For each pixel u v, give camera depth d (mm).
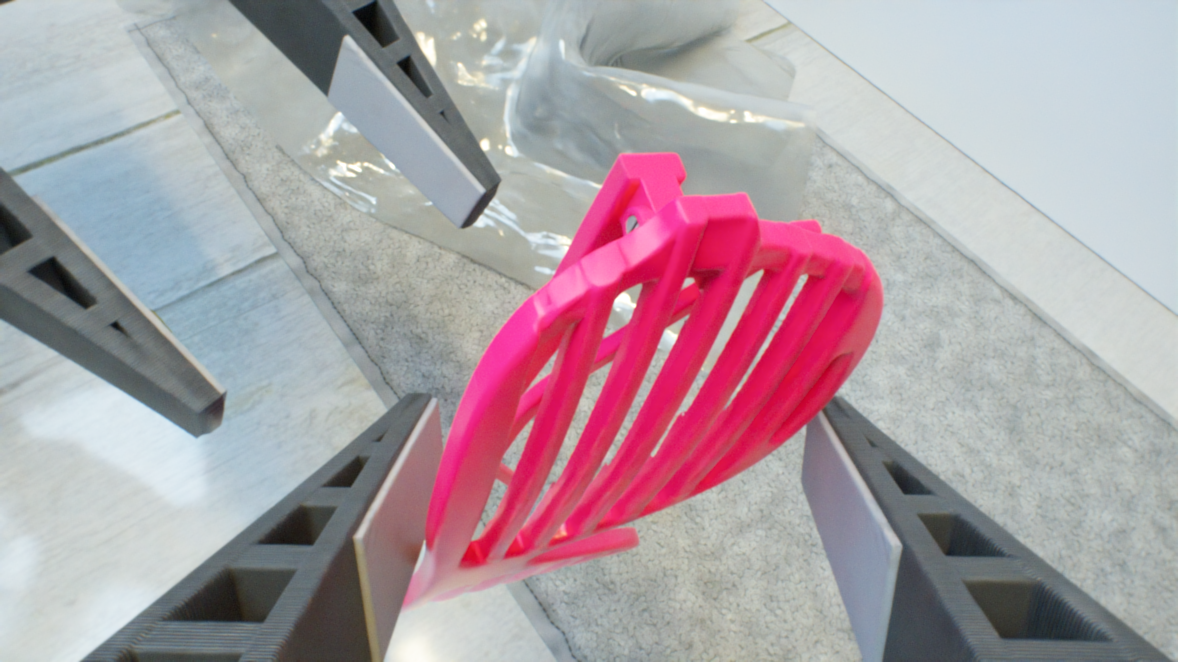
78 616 270
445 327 343
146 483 298
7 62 416
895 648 81
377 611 87
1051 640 65
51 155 383
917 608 75
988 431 337
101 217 365
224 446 309
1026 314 375
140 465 302
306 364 332
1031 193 418
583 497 111
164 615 69
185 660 66
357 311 344
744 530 303
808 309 84
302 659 69
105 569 280
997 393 348
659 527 301
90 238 358
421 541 107
